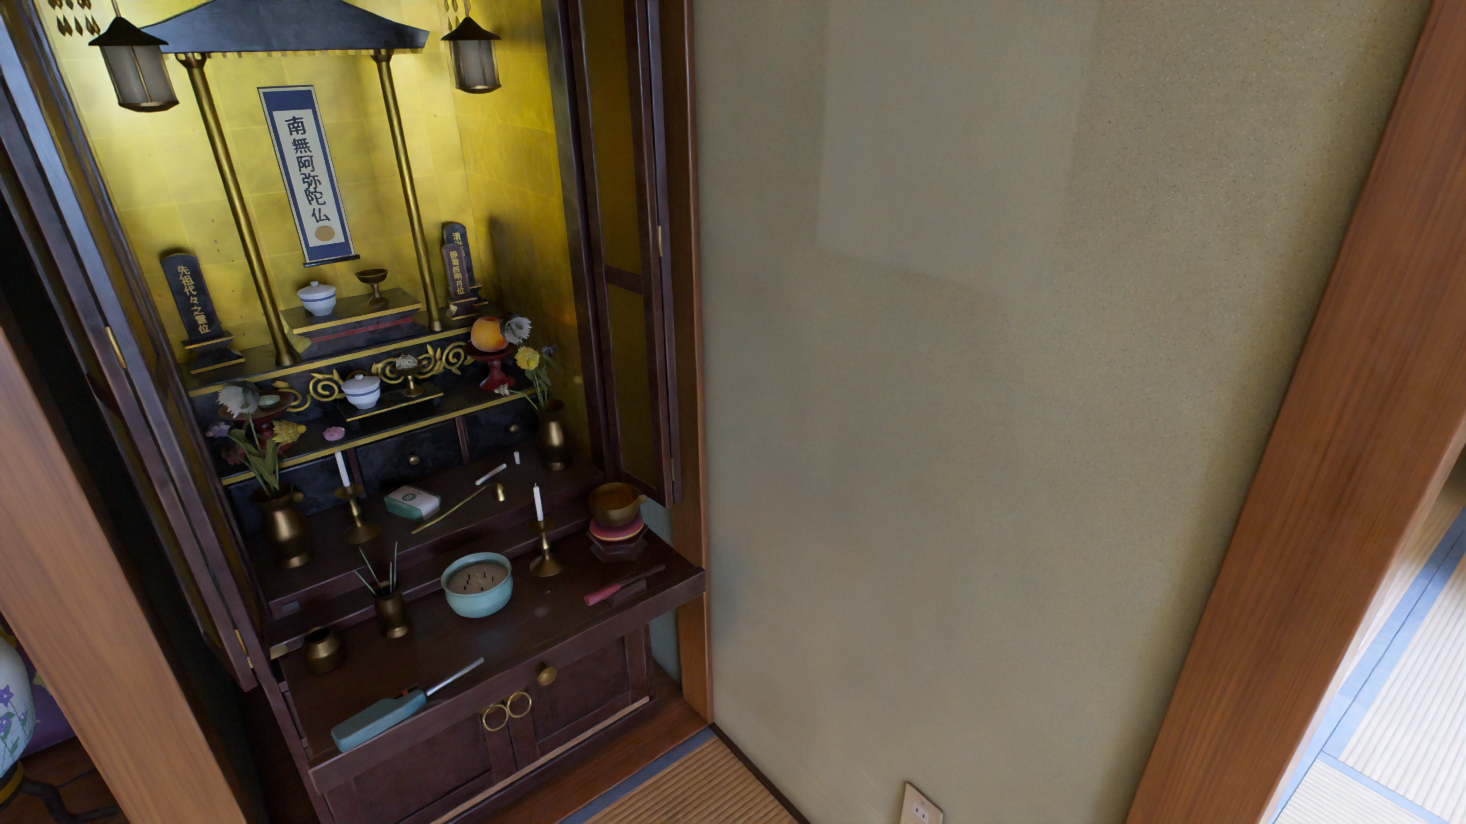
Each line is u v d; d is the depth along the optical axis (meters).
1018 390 0.871
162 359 0.951
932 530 1.049
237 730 1.643
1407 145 0.537
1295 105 0.593
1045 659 0.959
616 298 1.314
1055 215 0.773
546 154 1.323
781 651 1.475
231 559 1.040
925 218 0.901
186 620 1.491
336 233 1.531
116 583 0.913
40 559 0.856
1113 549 0.836
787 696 1.510
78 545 0.874
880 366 1.033
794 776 1.589
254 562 1.295
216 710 1.429
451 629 1.237
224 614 0.982
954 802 1.192
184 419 0.990
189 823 1.083
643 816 1.613
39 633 0.882
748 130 1.100
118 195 1.301
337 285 1.572
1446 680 1.925
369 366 1.522
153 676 0.979
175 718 1.016
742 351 1.277
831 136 0.978
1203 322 0.693
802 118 1.009
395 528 1.380
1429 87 0.519
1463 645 2.033
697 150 1.209
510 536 1.418
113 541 0.928
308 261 1.517
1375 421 0.600
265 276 1.363
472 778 1.553
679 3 1.111
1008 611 0.984
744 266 1.203
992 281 0.855
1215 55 0.624
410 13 1.476
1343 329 0.598
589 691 1.682
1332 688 0.726
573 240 1.342
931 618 1.105
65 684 0.918
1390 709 1.846
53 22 1.177
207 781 1.077
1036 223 0.792
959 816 1.192
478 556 1.303
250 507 1.343
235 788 1.156
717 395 1.380
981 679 1.061
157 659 0.975
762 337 1.222
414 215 1.483
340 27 1.281
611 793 1.662
